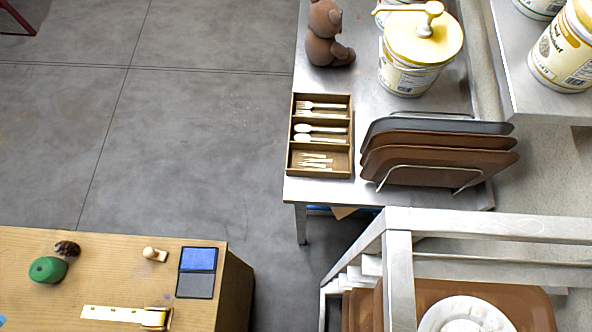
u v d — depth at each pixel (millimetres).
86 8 2430
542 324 591
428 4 875
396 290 307
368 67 1149
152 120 2053
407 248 322
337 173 947
